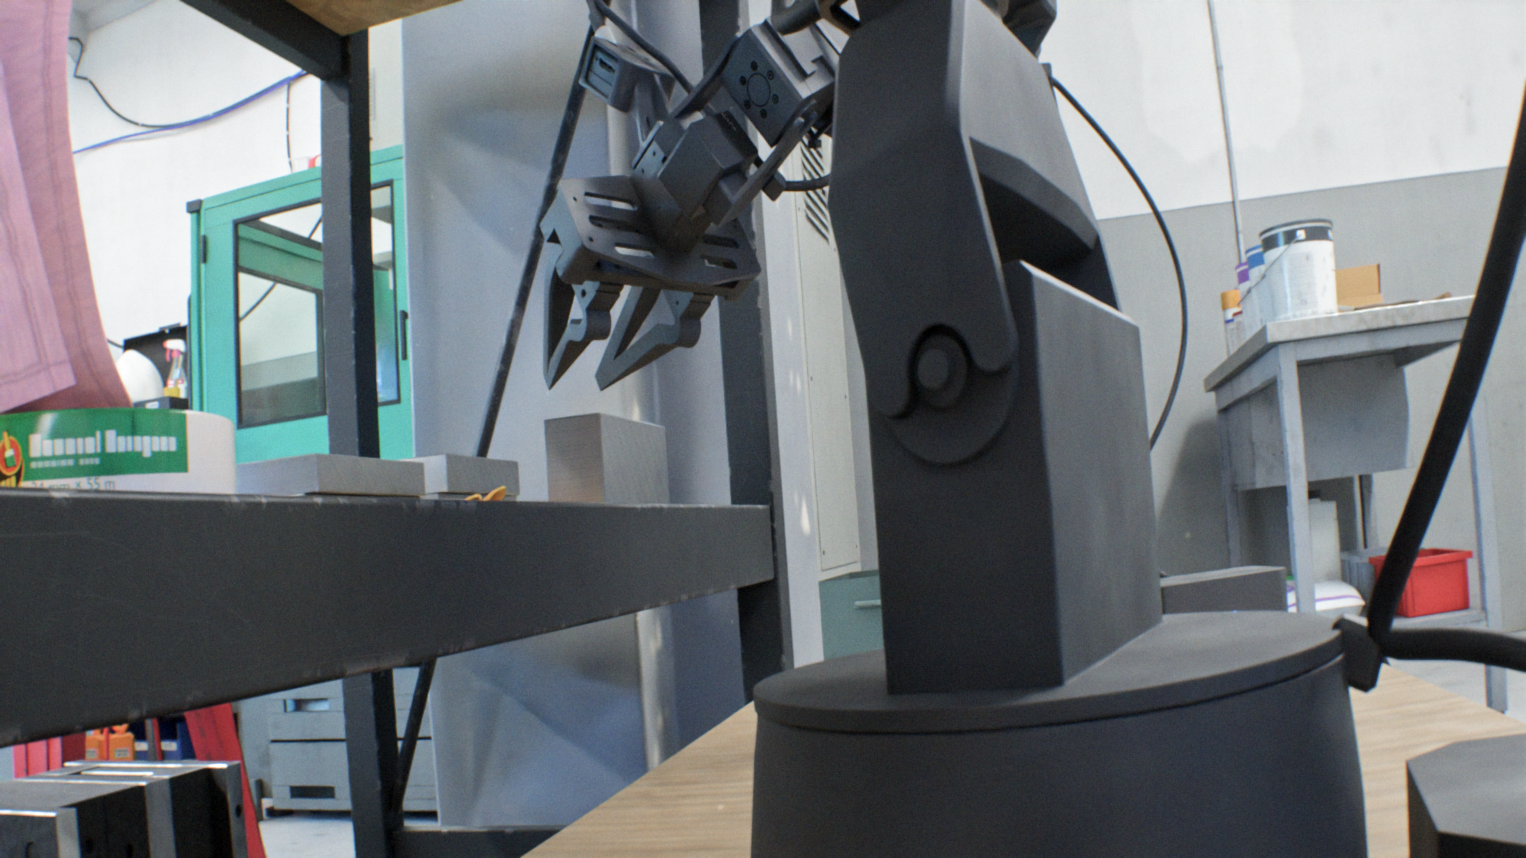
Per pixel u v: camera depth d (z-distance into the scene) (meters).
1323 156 4.062
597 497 0.859
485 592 0.579
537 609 0.636
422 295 1.396
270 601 0.412
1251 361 3.176
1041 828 0.180
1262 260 3.056
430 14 1.411
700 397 1.408
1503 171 3.889
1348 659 0.208
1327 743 0.191
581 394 1.337
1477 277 3.900
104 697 0.325
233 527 0.395
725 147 0.654
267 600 0.410
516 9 1.383
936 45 0.218
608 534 0.747
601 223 0.692
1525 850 0.167
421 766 3.092
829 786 0.202
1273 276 2.869
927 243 0.203
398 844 1.267
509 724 1.341
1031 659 0.199
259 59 5.207
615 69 0.708
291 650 0.421
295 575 0.429
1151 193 4.213
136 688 0.340
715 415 1.402
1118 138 4.252
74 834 0.929
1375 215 4.006
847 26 0.258
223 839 1.154
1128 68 4.253
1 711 0.286
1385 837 0.381
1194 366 4.148
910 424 0.208
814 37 0.662
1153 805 0.178
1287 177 4.092
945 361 0.200
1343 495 3.993
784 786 0.216
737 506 1.054
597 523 0.731
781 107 0.638
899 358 0.205
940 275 0.202
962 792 0.186
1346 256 4.027
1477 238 3.906
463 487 1.036
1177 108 4.202
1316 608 2.887
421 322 1.394
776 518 1.175
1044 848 0.179
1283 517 4.043
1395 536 0.196
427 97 1.407
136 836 1.038
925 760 0.189
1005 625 0.201
